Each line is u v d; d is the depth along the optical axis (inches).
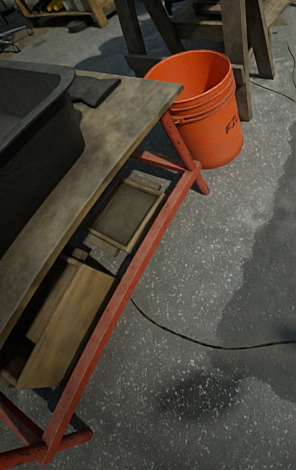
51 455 12.99
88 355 18.19
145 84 24.16
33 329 23.01
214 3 47.67
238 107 44.23
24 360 18.90
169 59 34.42
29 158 13.49
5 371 15.39
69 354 20.47
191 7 53.73
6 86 18.65
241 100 43.12
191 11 52.10
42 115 13.64
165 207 28.33
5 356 17.46
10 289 11.55
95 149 18.74
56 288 26.47
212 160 37.77
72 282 21.34
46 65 16.38
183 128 31.58
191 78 38.26
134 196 35.52
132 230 32.11
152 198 35.35
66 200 15.71
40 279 12.57
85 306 22.80
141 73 45.39
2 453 9.89
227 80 31.42
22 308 11.36
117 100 22.70
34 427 14.02
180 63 35.83
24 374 15.57
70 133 16.44
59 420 14.46
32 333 22.71
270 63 49.96
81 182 16.70
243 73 39.07
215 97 29.96
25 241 13.59
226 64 34.47
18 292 11.51
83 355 18.13
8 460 9.78
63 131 15.73
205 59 36.28
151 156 33.21
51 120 14.45
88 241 29.78
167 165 32.32
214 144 35.39
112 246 29.50
